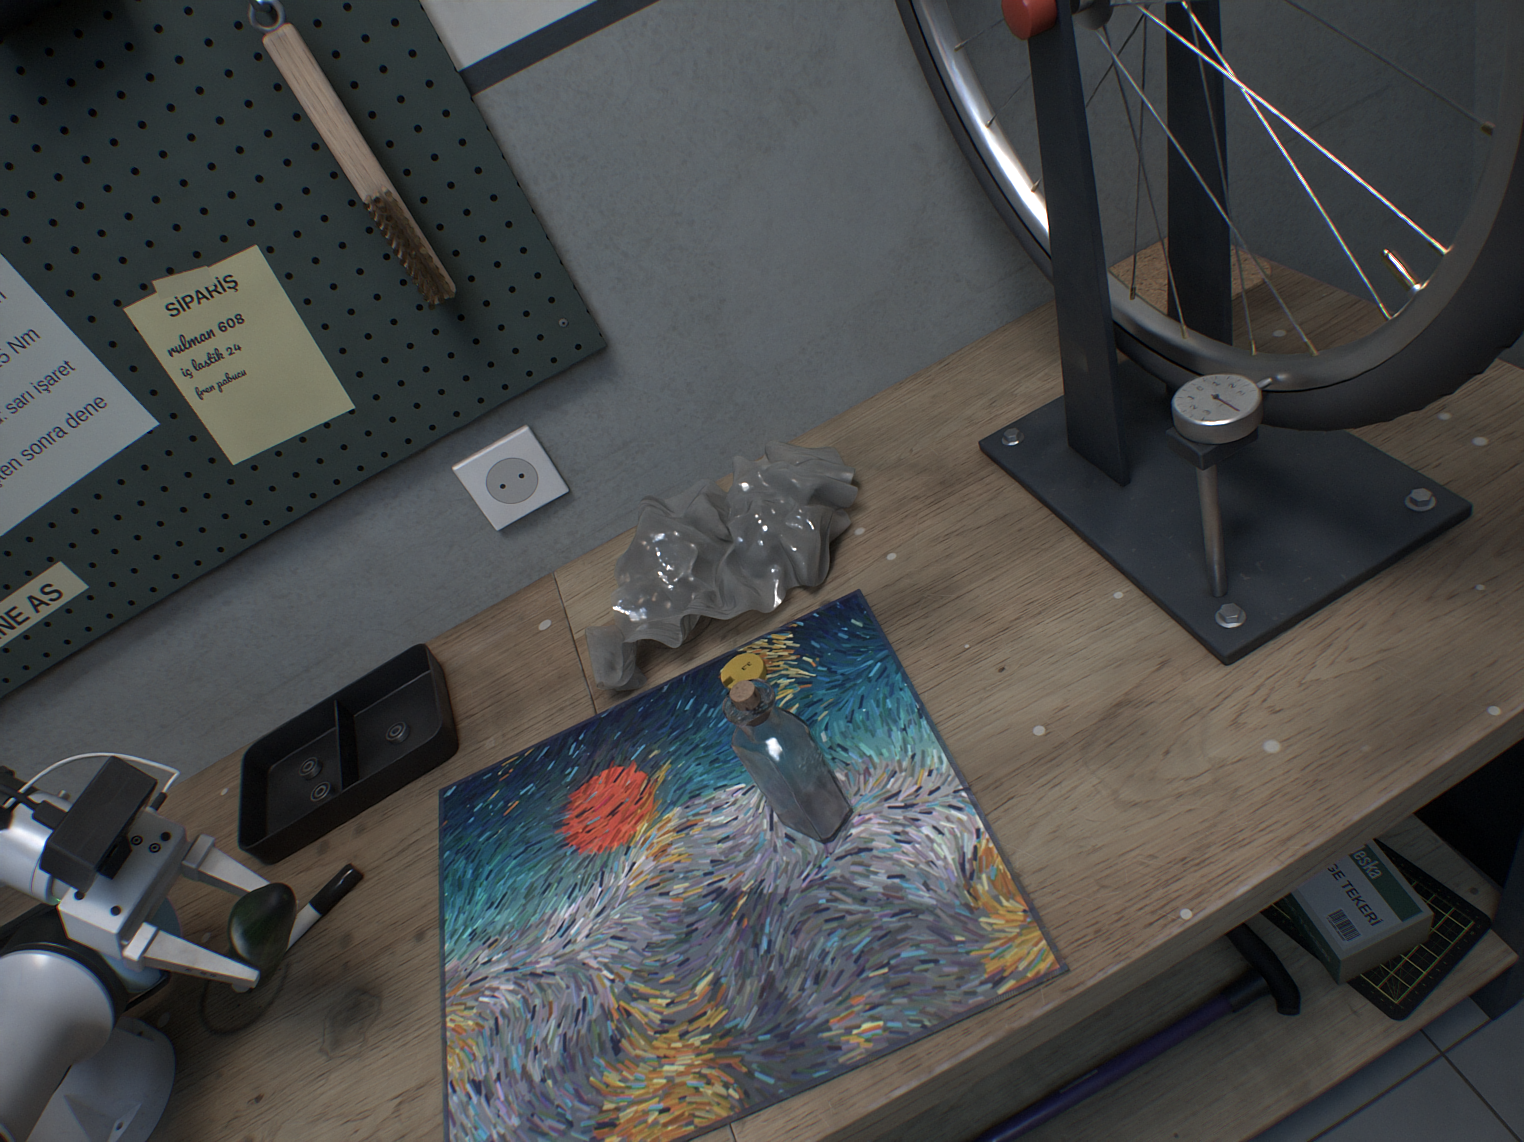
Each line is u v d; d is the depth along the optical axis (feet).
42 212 2.242
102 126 2.193
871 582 2.769
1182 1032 3.587
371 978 2.401
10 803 1.858
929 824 2.140
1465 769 1.867
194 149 2.297
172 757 3.291
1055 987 1.795
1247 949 3.700
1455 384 1.533
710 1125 1.834
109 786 1.796
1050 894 1.930
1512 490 2.178
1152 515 2.500
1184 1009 3.720
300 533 3.025
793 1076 1.847
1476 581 2.051
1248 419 1.903
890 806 2.210
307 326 2.629
